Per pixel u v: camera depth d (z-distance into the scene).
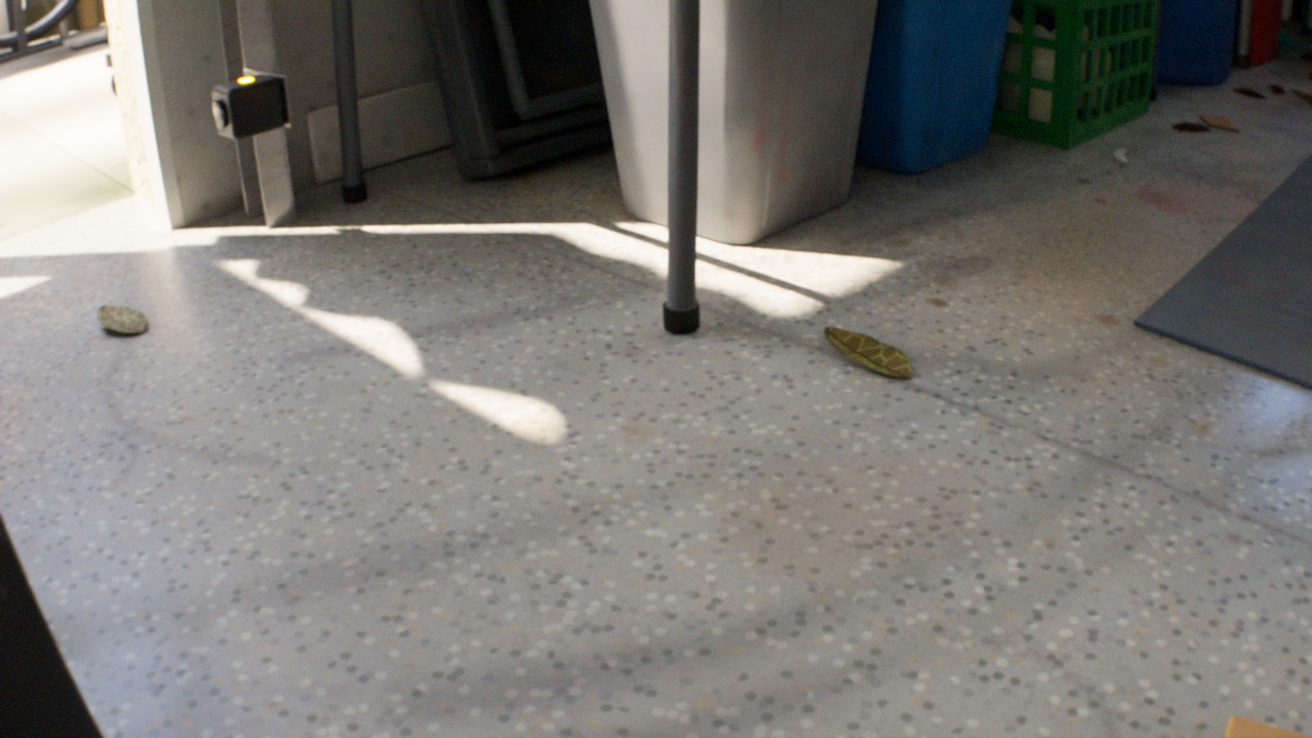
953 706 0.430
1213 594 0.477
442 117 1.250
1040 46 1.192
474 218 1.026
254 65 0.957
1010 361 0.720
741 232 0.922
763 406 0.676
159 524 0.567
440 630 0.489
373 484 0.606
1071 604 0.484
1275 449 0.594
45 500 0.587
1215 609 0.466
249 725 0.426
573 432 0.654
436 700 0.446
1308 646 0.430
